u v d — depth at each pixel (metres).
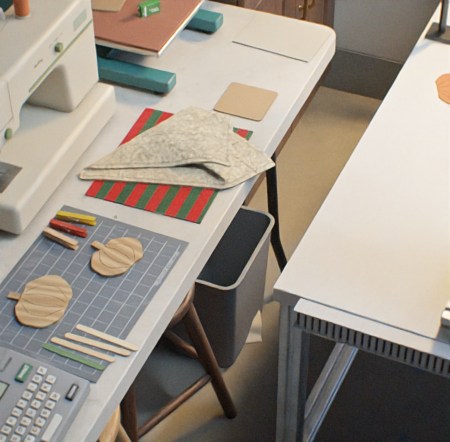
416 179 2.102
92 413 1.694
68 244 1.955
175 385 2.676
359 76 3.463
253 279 2.644
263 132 2.189
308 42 2.409
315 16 3.130
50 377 1.691
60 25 1.979
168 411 2.418
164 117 2.223
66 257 1.937
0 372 1.690
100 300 1.863
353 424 2.584
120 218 2.013
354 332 1.846
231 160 2.108
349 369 2.706
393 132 2.206
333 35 2.435
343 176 2.110
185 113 2.178
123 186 2.072
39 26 1.958
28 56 1.901
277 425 2.168
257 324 2.774
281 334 1.988
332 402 2.406
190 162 2.090
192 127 2.151
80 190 2.070
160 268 1.916
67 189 2.072
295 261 1.947
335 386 2.388
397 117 2.241
